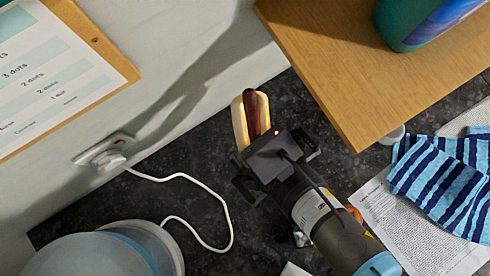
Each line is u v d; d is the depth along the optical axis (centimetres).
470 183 73.7
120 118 49.9
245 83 72.4
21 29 22.9
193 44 42.3
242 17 43.5
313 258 76.3
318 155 52.6
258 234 77.0
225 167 79.0
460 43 40.9
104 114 45.5
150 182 78.5
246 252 76.5
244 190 52.7
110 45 30.4
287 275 74.7
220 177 78.7
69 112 36.8
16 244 81.9
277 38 41.2
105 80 35.1
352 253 39.0
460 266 76.0
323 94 40.1
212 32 42.4
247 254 76.4
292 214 46.8
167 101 54.9
